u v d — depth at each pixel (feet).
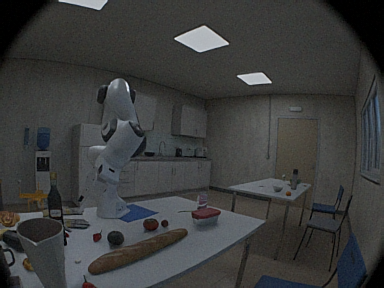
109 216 3.246
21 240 0.944
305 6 3.702
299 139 13.140
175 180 14.843
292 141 13.556
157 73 12.611
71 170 10.586
